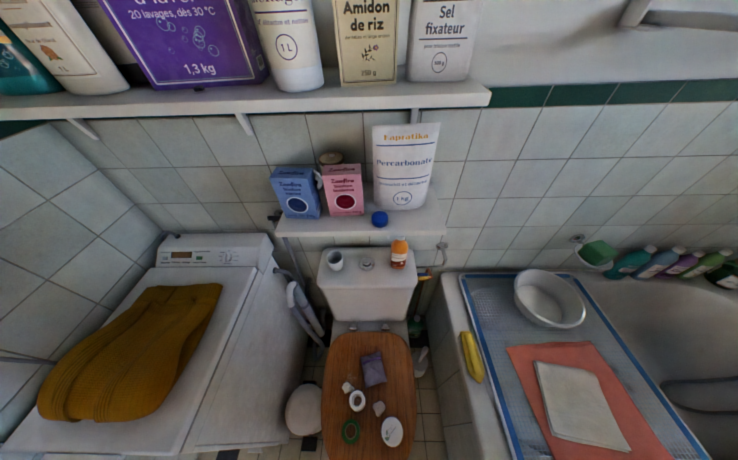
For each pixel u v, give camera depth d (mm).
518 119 569
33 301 558
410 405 826
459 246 949
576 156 641
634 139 602
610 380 739
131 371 504
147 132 606
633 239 901
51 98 390
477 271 1074
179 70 386
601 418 672
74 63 358
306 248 973
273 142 622
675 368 1081
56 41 338
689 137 596
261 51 430
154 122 587
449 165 667
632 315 1178
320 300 1346
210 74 395
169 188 744
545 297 956
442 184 718
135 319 638
